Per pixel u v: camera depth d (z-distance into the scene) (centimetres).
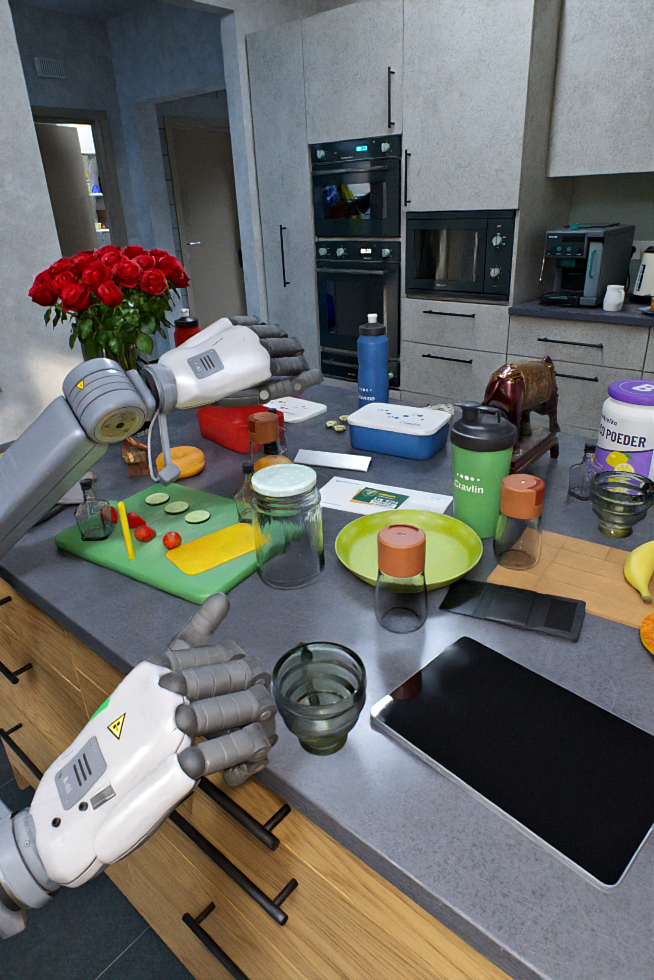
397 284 315.3
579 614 74.2
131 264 122.5
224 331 83.2
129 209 527.4
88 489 91.4
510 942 43.0
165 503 104.8
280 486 77.0
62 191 504.6
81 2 432.0
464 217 279.9
